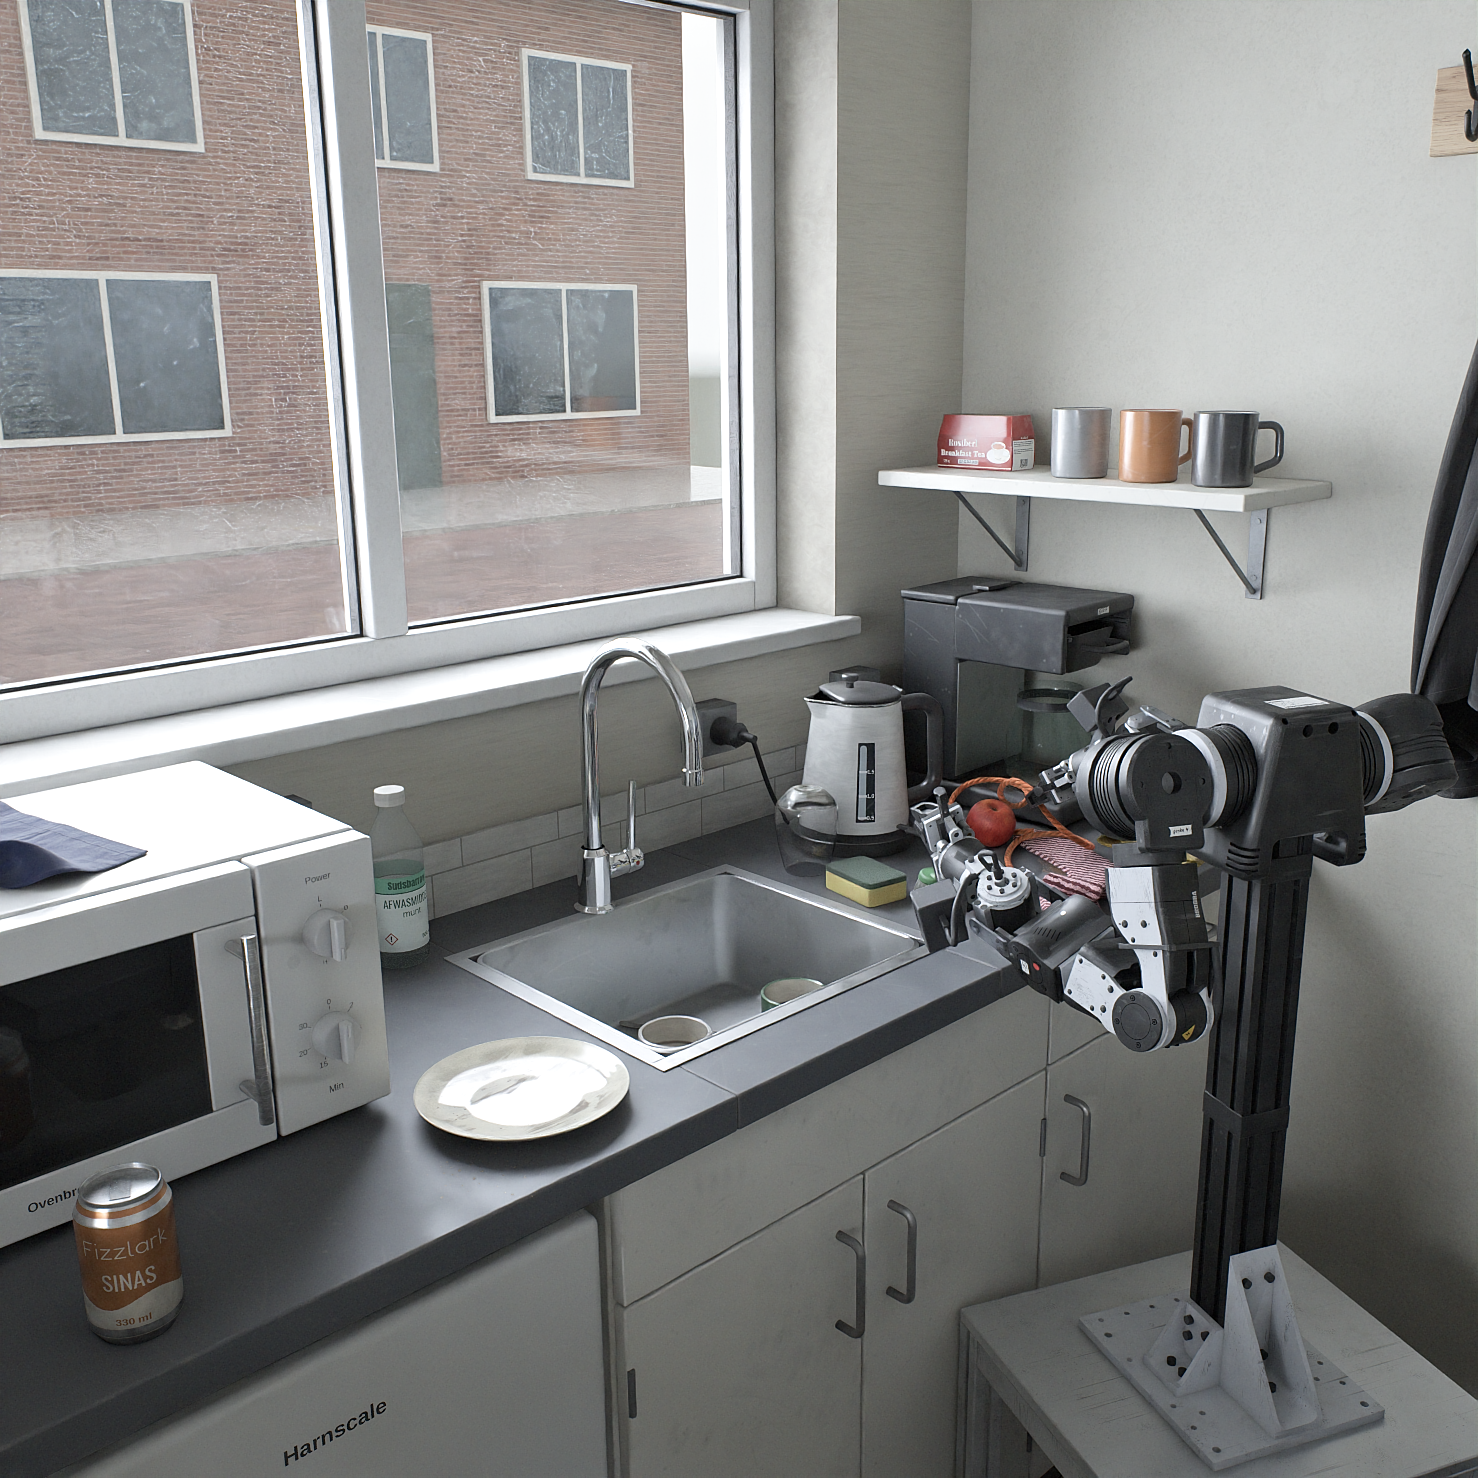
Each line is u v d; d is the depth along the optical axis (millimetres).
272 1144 1321
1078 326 2225
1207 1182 1607
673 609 2218
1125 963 1427
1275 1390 1590
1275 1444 1527
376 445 1830
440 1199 1232
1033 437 2224
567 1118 1344
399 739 1782
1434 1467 1506
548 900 1897
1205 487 1927
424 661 1933
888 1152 1618
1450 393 1860
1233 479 1907
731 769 2160
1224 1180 1571
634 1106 1380
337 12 1700
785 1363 1555
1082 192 2180
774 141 2198
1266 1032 1516
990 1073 1732
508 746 1896
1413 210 1852
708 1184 1421
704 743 2074
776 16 2152
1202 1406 1582
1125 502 1952
